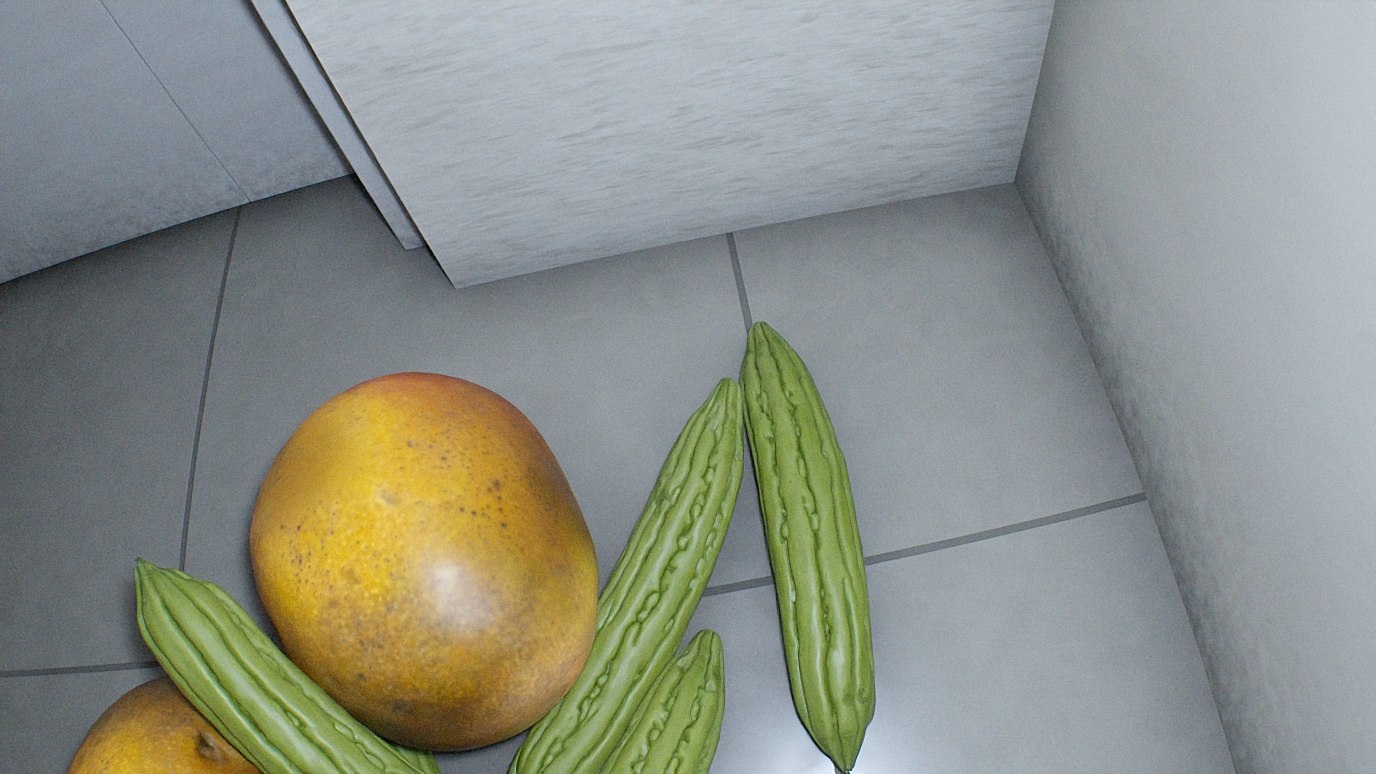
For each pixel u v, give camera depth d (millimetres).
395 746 296
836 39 335
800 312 404
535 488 282
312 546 249
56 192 437
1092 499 341
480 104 336
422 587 245
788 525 316
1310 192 198
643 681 303
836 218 430
